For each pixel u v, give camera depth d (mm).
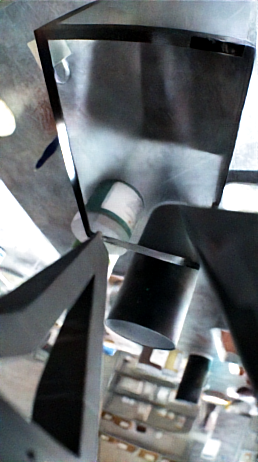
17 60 327
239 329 67
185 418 4579
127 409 4996
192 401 968
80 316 88
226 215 71
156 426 4631
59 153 451
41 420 69
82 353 79
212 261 64
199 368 1037
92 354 81
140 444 4481
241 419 3690
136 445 4211
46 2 250
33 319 61
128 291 369
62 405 70
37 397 74
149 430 4615
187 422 4520
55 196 556
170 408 4783
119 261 677
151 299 352
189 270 389
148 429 4633
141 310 344
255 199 373
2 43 309
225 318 75
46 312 67
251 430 3800
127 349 1488
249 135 306
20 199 617
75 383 73
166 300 355
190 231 90
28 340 58
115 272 734
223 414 3833
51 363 80
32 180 541
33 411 71
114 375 5532
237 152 331
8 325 54
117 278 750
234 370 1124
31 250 836
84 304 90
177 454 4182
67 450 61
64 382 75
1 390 4148
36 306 64
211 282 81
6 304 66
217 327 623
